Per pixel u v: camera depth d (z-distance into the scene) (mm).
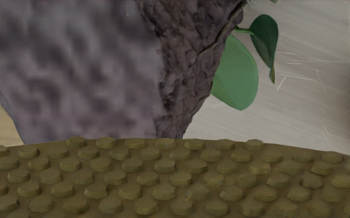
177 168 115
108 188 108
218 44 241
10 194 106
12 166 114
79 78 223
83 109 229
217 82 314
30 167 114
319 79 340
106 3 205
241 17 249
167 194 105
